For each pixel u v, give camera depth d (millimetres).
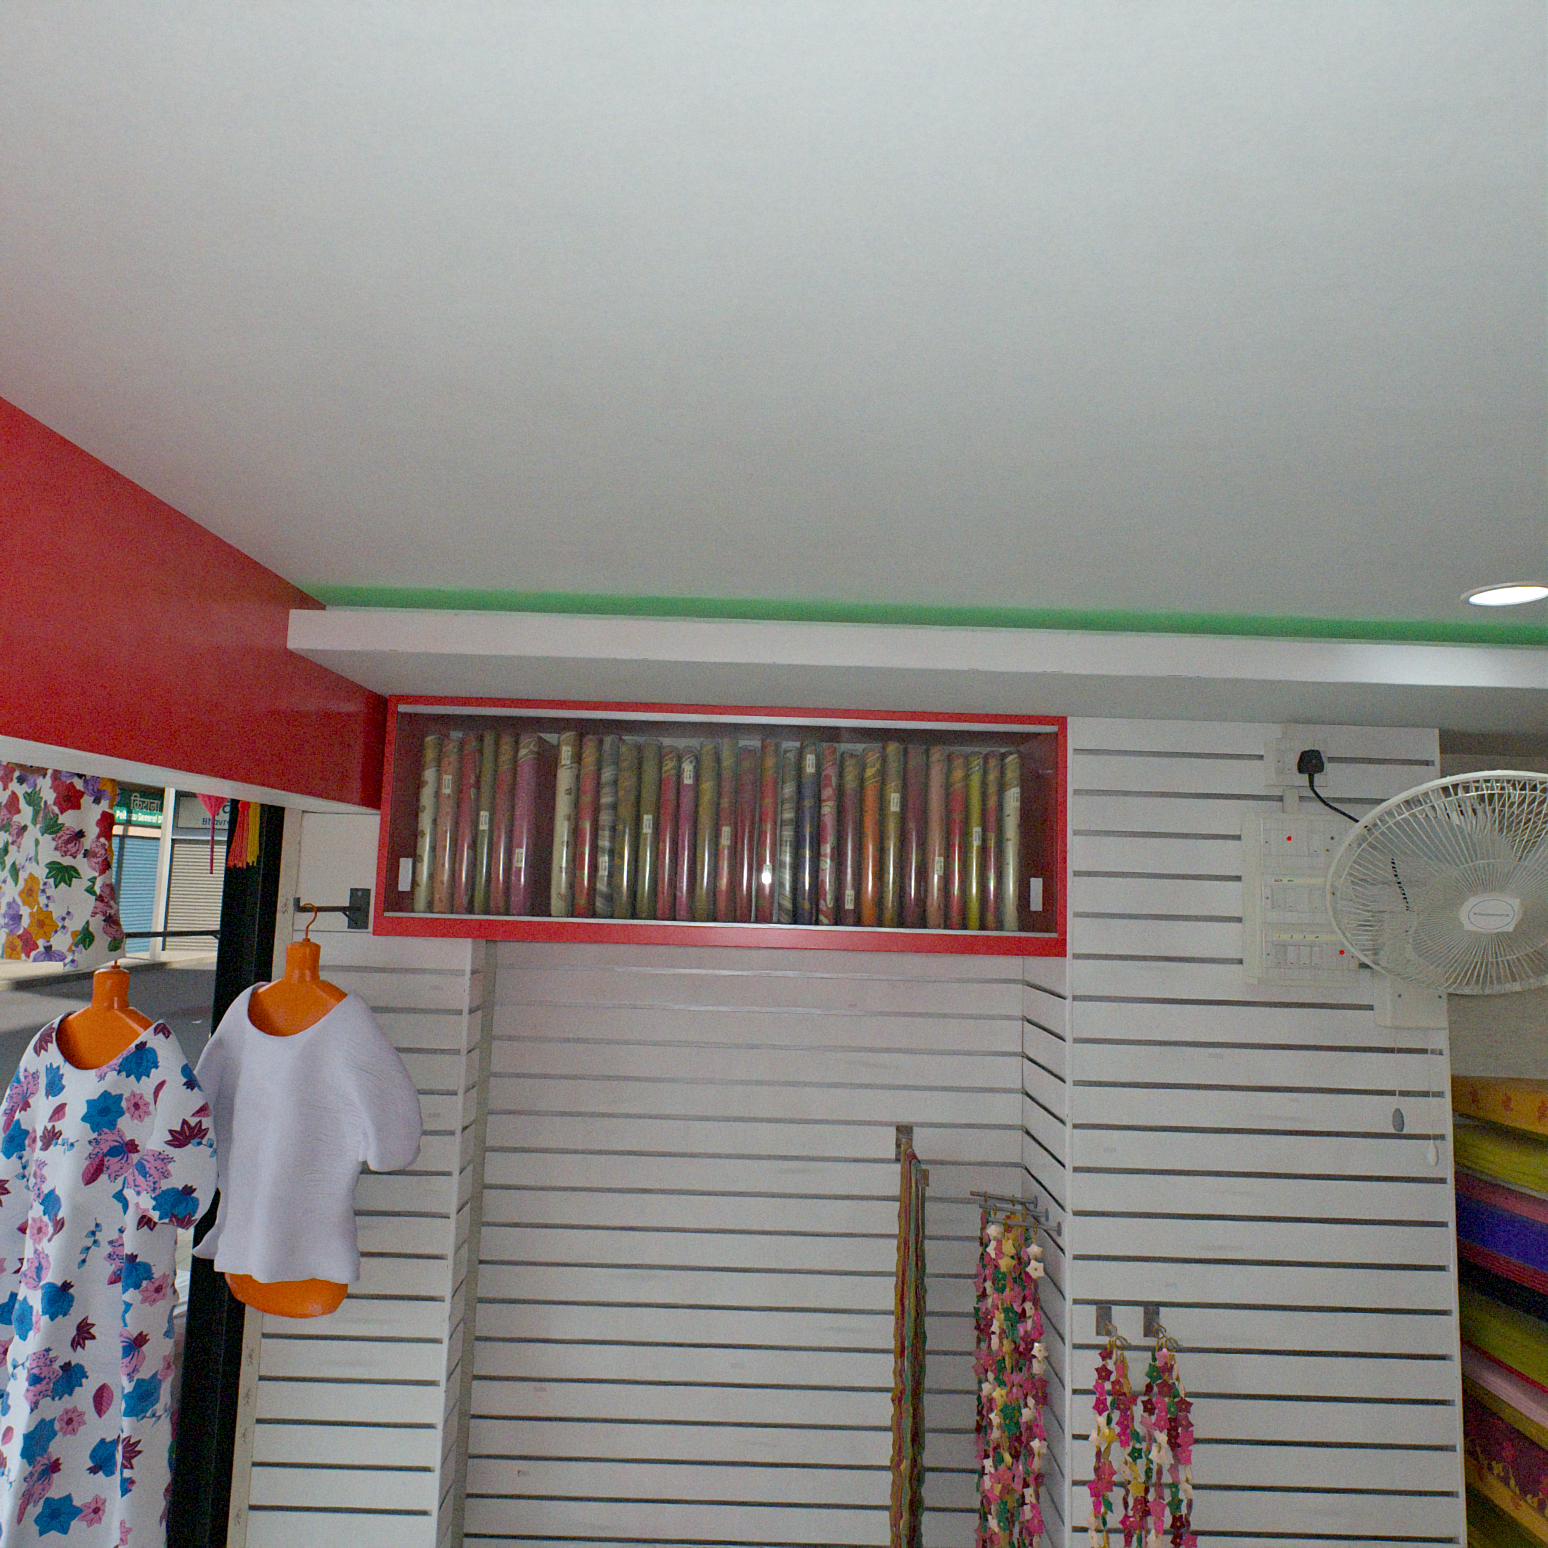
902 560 1427
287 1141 1842
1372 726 2022
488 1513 2174
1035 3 528
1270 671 1633
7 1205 1883
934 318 821
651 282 784
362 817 2125
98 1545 1797
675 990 2287
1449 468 1071
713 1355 2210
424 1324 2021
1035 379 913
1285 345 845
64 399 1013
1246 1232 1923
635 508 1260
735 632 1634
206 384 972
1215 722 2021
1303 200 670
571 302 815
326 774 1791
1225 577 1457
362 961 2091
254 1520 1982
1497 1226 1917
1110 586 1516
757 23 545
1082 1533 1868
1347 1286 1915
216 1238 1930
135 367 944
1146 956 1985
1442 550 1318
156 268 786
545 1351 2208
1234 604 1588
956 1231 2239
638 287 791
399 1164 1871
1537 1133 1969
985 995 2290
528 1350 2208
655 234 726
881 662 1631
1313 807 2005
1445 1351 1904
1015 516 1247
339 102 611
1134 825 1999
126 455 1147
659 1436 2192
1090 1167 1944
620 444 1077
